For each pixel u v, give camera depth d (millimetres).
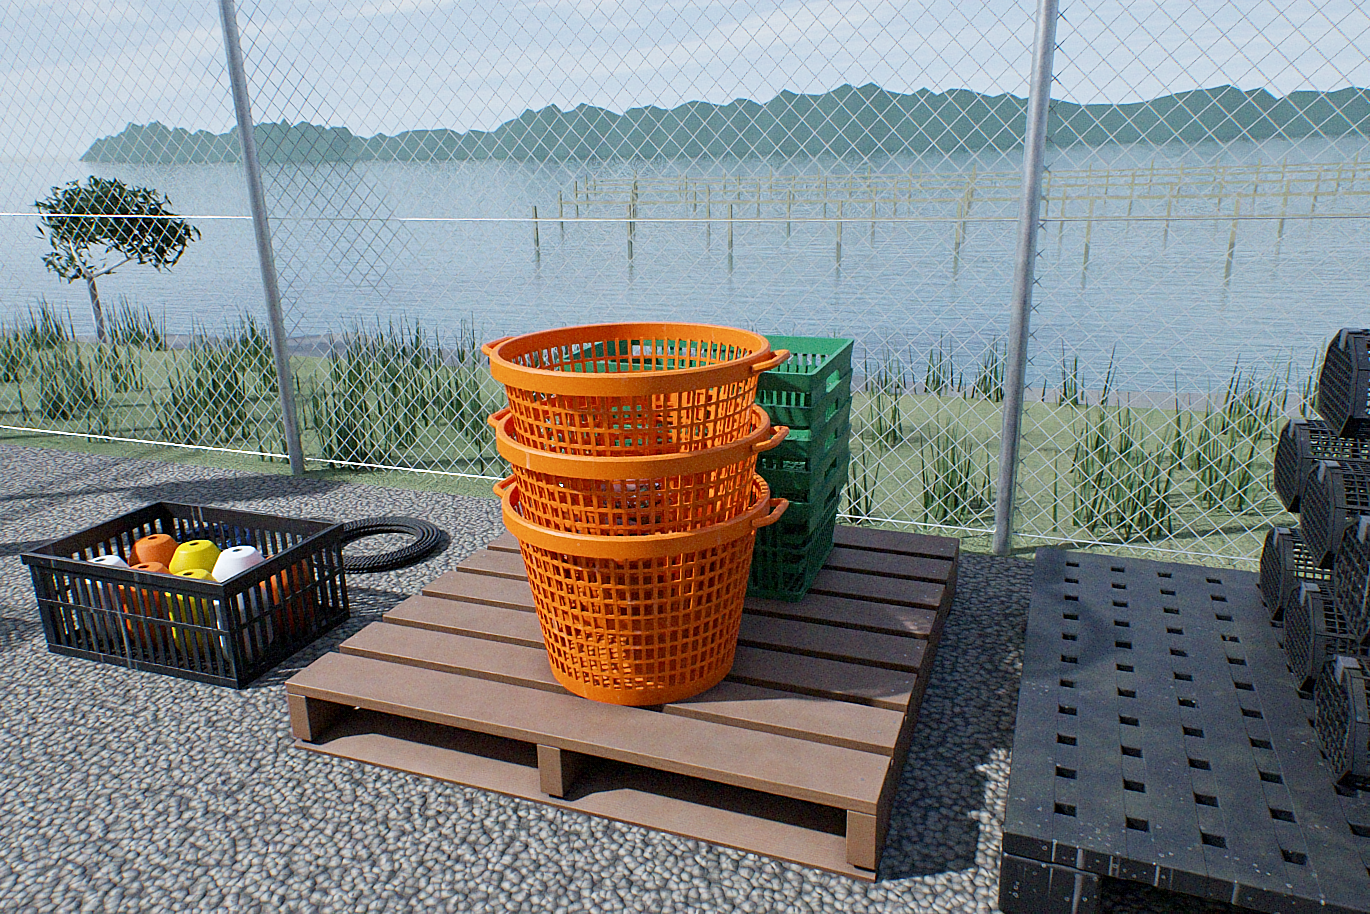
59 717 2170
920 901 1577
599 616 1780
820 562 2417
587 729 1787
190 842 1762
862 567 2437
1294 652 1934
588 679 1937
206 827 1799
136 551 2564
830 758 1686
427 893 1621
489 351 1884
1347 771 1556
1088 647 2033
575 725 1800
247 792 1892
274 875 1674
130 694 2251
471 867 1676
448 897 1611
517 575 2449
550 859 1688
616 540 1686
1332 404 1792
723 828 1721
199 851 1739
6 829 1818
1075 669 1952
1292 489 2052
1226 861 1438
